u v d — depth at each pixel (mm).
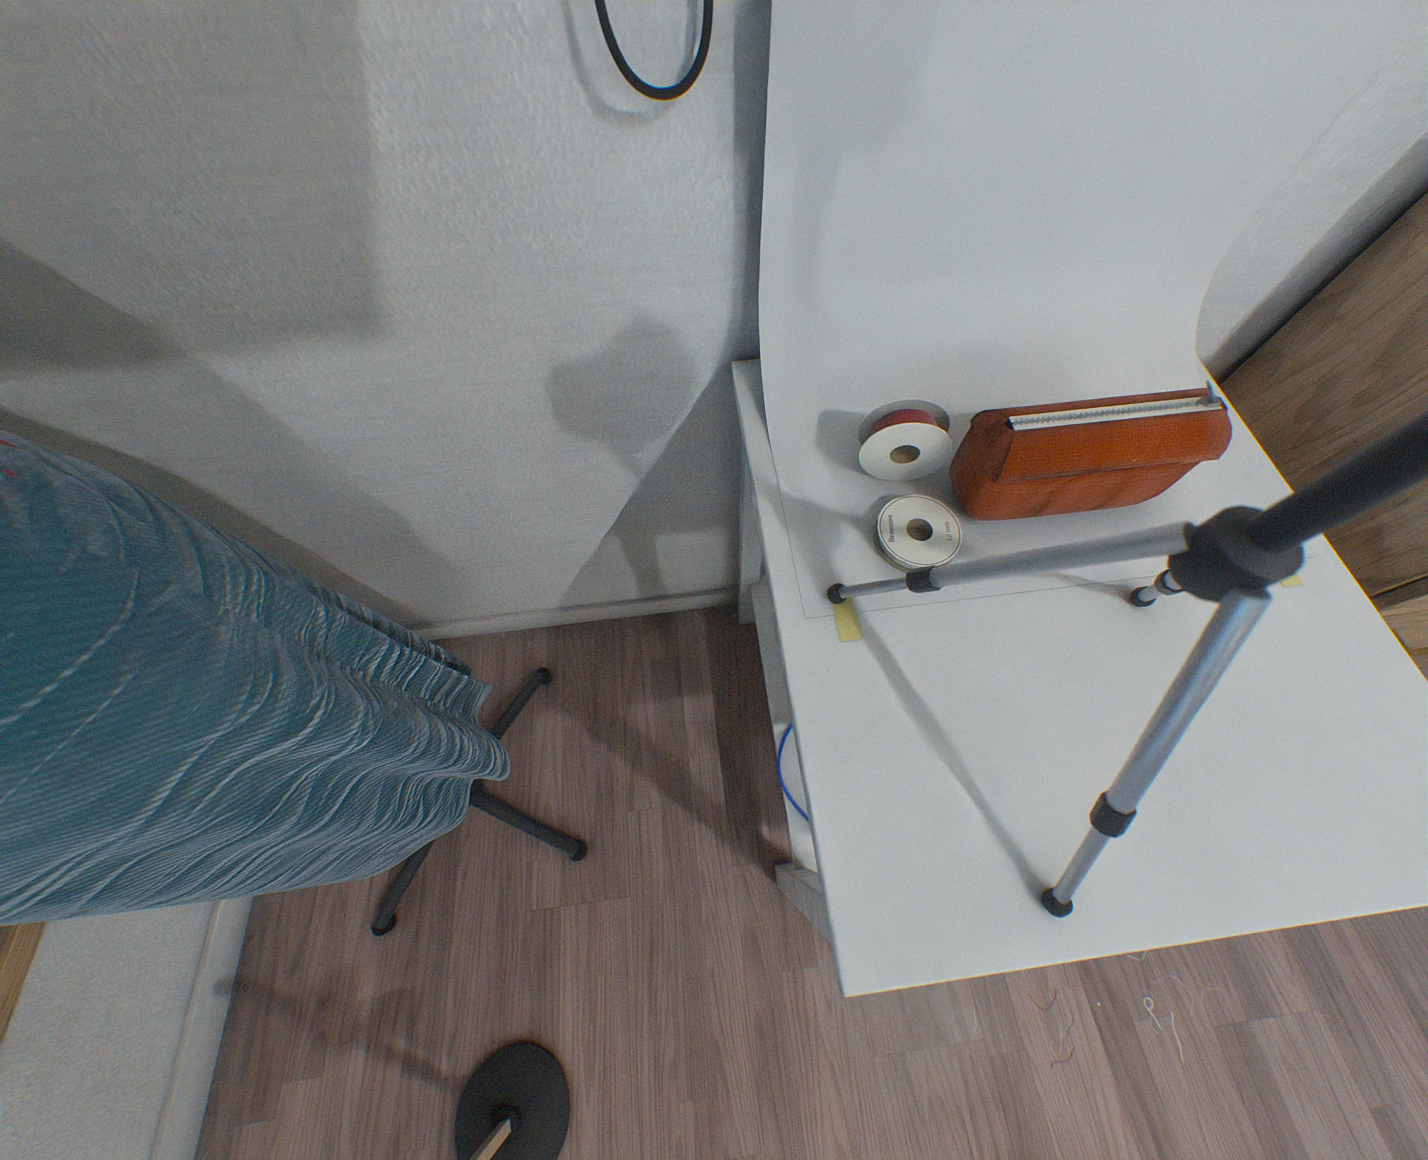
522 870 1018
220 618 374
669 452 760
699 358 619
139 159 393
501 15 351
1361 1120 858
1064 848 391
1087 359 579
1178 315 574
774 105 387
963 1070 887
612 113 404
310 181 419
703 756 1107
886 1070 888
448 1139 854
